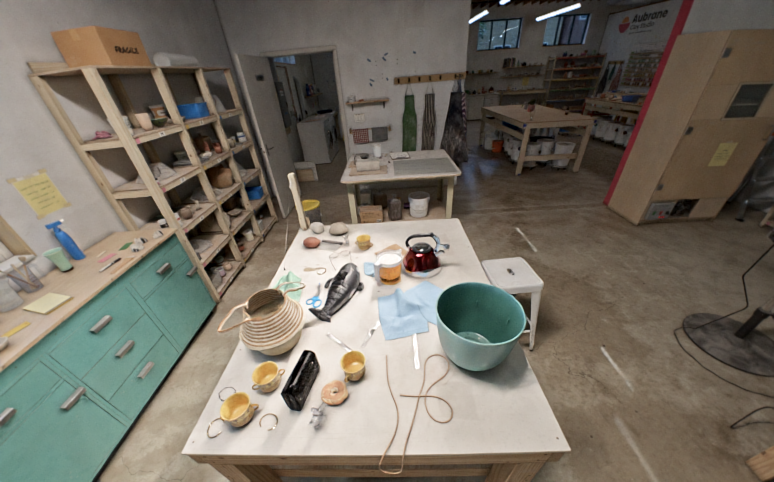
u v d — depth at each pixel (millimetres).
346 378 971
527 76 9813
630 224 3259
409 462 842
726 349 1776
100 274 1557
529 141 5231
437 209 3433
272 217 3954
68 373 1298
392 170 2882
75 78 1804
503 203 4003
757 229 2967
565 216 3541
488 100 9776
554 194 4141
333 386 962
